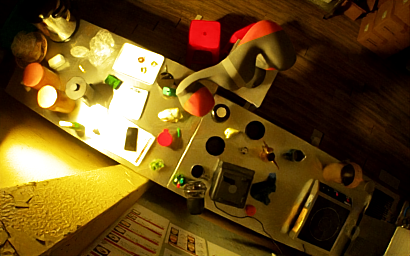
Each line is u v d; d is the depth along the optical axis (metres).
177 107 1.650
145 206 1.430
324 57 2.531
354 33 2.568
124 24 2.526
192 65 2.496
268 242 2.040
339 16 2.583
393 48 2.272
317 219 1.492
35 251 0.385
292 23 2.558
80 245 0.622
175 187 1.605
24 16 1.282
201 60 2.502
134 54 1.673
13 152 1.057
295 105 2.478
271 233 1.586
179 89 1.044
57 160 1.356
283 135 1.644
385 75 2.532
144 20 2.533
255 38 0.937
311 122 2.466
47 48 1.674
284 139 1.642
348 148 2.449
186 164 1.619
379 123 2.479
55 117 1.631
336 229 1.487
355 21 2.583
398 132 2.475
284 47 0.915
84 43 1.680
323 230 1.486
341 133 2.461
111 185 1.076
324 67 2.521
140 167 1.612
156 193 1.905
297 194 1.611
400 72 2.541
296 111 2.473
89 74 1.661
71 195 0.733
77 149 1.894
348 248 1.542
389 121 2.484
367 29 2.357
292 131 2.454
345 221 1.496
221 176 1.413
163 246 1.005
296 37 2.544
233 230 1.918
